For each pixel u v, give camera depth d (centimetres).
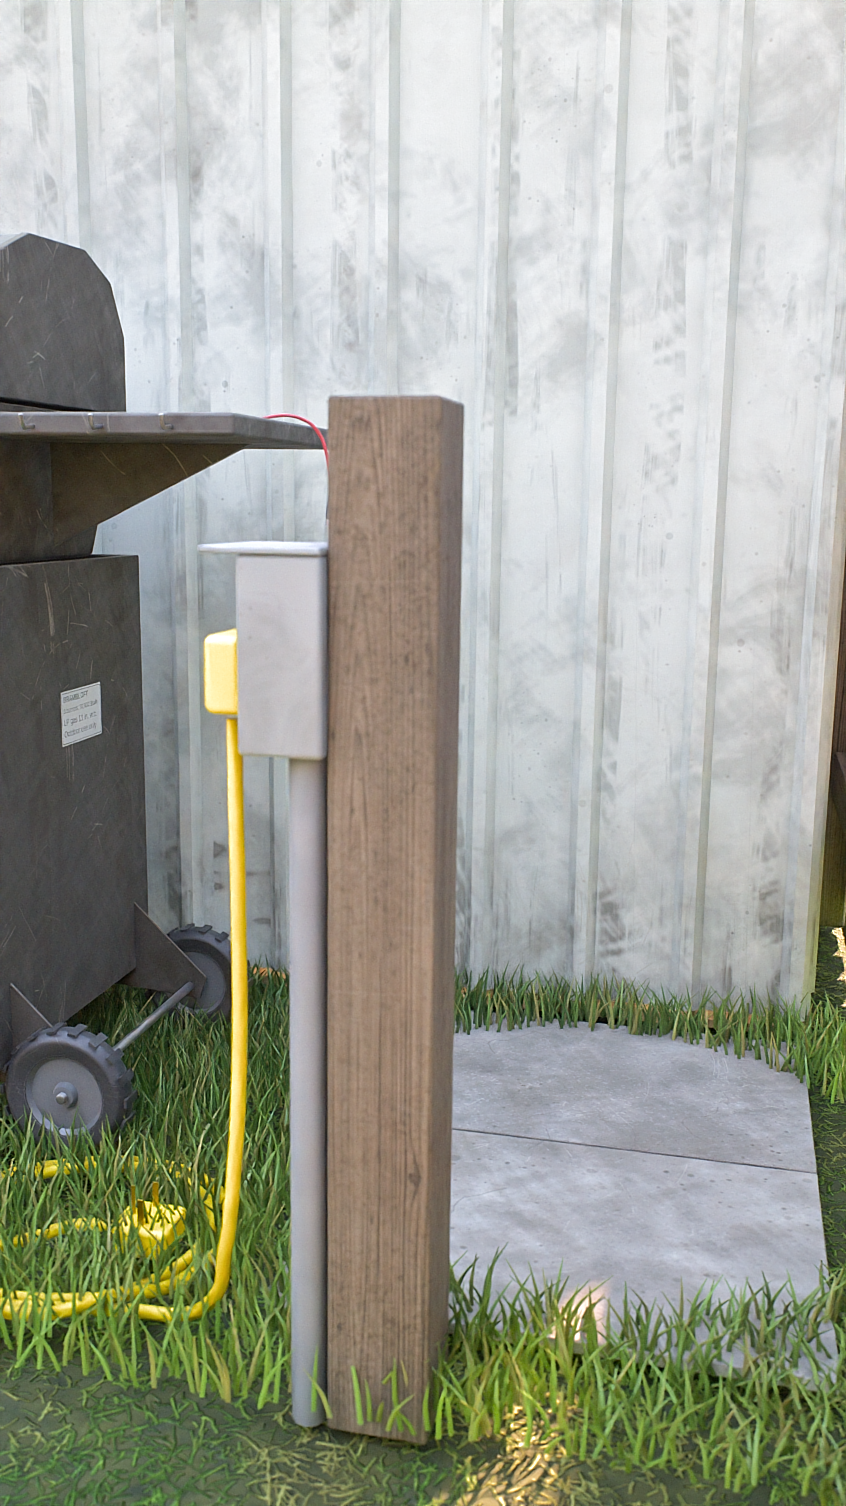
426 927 108.2
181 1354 124.7
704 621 194.8
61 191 206.8
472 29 189.0
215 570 212.1
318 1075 113.4
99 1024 197.4
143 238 205.2
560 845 207.2
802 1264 141.1
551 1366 118.9
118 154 203.8
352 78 193.9
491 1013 205.9
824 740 194.7
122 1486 113.3
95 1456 116.8
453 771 112.3
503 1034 200.2
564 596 200.2
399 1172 112.7
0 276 152.5
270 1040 184.0
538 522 199.1
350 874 108.9
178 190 201.3
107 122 203.3
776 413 188.8
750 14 180.2
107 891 188.1
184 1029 197.8
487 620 202.1
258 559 104.4
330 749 107.4
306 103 196.0
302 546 105.5
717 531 192.5
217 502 210.0
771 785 198.2
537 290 193.3
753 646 195.2
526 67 188.3
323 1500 112.0
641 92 185.5
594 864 205.9
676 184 186.5
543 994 204.7
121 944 193.4
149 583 215.0
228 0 196.0
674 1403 116.7
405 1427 117.0
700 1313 130.6
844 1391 119.6
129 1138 159.1
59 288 165.5
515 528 200.1
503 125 189.4
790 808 198.1
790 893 199.7
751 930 202.7
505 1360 119.3
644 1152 165.2
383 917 108.9
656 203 187.5
